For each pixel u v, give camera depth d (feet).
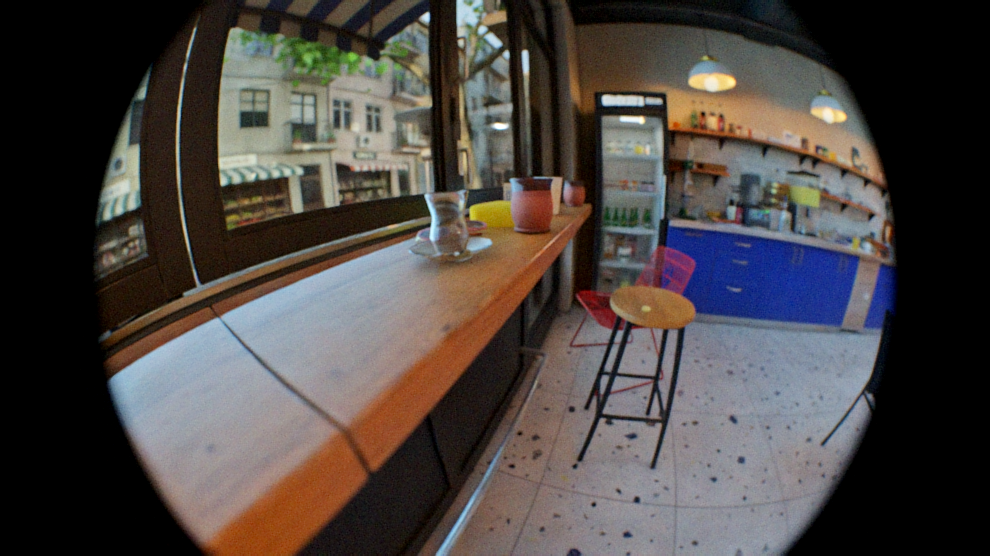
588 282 9.841
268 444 0.269
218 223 0.755
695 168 6.614
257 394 0.360
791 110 4.639
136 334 0.439
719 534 1.701
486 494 3.006
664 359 5.472
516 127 3.775
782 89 4.533
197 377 0.359
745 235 5.458
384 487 1.817
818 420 2.417
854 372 2.736
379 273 1.027
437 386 0.544
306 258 1.327
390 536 1.821
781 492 1.724
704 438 3.268
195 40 0.369
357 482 0.333
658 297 3.053
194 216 0.649
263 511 0.178
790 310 5.209
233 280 0.939
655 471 2.977
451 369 0.593
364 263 1.183
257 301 0.775
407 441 2.119
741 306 5.980
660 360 3.525
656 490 2.680
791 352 4.526
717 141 6.419
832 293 4.285
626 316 2.755
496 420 4.075
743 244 5.453
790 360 4.278
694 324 6.721
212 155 0.685
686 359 5.330
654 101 5.467
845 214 4.429
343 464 0.312
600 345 6.315
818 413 2.553
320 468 0.274
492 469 2.534
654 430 3.706
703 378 4.625
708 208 7.243
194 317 0.627
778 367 4.222
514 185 1.625
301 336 0.567
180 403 0.274
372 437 0.371
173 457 0.166
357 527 1.475
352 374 0.447
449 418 2.794
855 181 3.743
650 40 6.139
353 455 0.333
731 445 2.945
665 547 1.854
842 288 4.026
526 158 4.154
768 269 5.342
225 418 0.287
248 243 0.899
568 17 5.863
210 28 0.403
